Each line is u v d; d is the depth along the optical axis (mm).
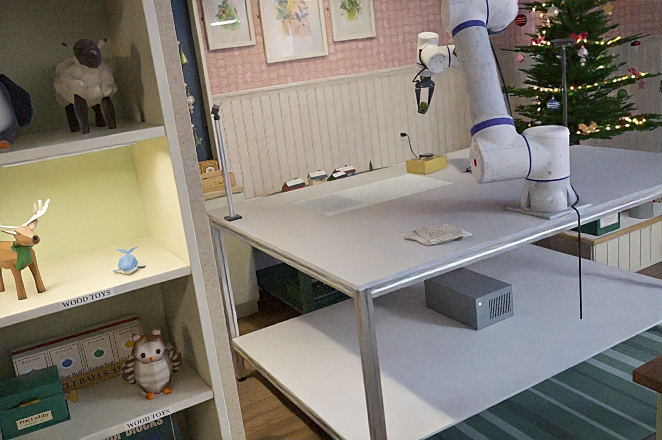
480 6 2481
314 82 4302
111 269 1493
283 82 4213
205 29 3891
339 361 2794
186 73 3842
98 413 1495
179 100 1742
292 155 4329
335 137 4471
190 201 1804
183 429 1889
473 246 2122
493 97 2374
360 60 4472
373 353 1997
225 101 4029
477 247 2126
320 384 2627
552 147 2303
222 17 3928
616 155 3137
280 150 4279
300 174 4383
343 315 3245
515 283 3382
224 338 1926
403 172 3321
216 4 3896
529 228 2236
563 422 2583
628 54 4888
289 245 2360
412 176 3207
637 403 2647
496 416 2673
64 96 1423
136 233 1726
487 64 2413
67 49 1569
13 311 1303
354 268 2052
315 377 2686
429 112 4838
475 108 2392
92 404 1537
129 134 1347
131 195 1703
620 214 4055
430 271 2067
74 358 1605
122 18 1470
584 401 2703
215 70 3974
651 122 4122
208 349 1513
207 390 1538
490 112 2358
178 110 1745
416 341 2889
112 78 1397
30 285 1449
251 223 2711
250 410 2938
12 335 1614
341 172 4140
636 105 4929
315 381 2655
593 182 2711
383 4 4490
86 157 1632
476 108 2389
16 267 1315
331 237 2395
